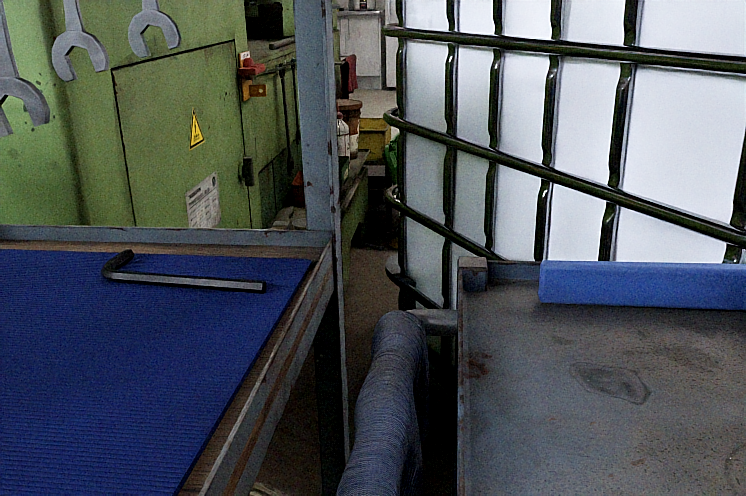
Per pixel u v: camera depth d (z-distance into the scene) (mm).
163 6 981
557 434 364
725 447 351
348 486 342
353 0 7317
